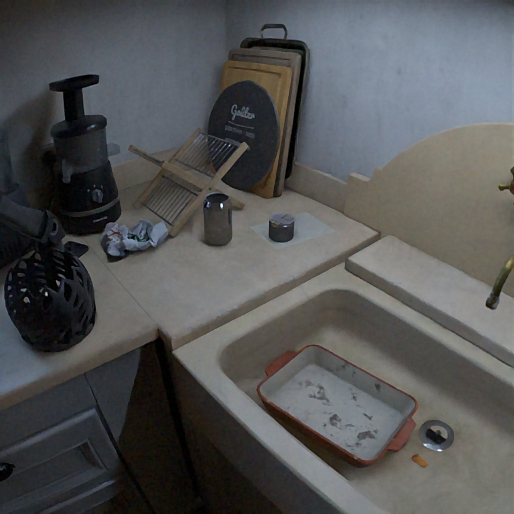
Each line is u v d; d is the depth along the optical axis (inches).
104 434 30.34
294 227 41.87
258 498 31.85
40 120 38.96
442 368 29.61
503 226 30.34
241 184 48.74
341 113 40.98
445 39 28.85
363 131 39.76
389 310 32.45
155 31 43.22
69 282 24.85
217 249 38.01
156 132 50.22
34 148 39.92
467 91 29.49
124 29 40.48
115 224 38.37
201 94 52.03
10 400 22.32
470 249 33.70
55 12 33.75
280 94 42.19
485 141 29.01
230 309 30.93
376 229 41.63
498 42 25.25
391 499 22.80
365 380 30.65
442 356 29.34
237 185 49.32
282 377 31.31
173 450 38.85
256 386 31.78
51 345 25.05
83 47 38.30
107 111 44.31
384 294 34.07
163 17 42.88
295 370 32.42
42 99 37.98
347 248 38.68
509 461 23.97
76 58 38.42
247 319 31.21
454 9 26.78
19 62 33.92
